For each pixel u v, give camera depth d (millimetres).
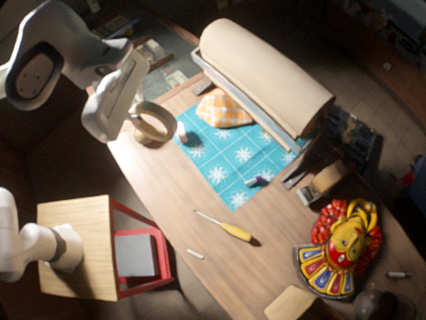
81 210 746
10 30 974
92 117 347
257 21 2456
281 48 2257
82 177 1785
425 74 1417
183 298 1391
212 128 819
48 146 1943
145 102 446
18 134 1688
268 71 520
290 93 497
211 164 767
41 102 279
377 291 496
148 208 721
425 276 532
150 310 1356
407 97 1771
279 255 643
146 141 777
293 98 495
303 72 504
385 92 1994
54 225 725
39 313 835
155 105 444
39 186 1773
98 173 1791
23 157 1805
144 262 1270
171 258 1508
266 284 610
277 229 674
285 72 504
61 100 1866
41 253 489
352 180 717
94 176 1782
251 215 697
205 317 1330
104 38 1088
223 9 2006
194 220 700
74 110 2078
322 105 465
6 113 1432
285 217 687
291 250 646
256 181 721
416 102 1690
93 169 1808
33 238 468
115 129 393
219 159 773
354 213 636
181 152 792
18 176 1546
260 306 584
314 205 695
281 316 439
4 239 351
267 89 533
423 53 1556
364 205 645
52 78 266
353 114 1889
